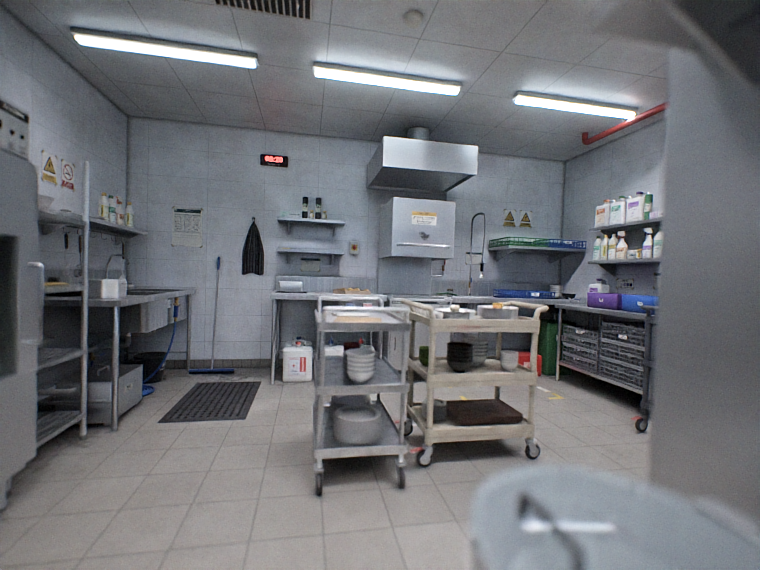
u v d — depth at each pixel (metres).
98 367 2.924
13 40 2.431
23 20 2.472
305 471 2.093
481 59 2.740
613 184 4.194
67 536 1.531
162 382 3.634
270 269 4.305
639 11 0.643
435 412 2.358
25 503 1.733
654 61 2.694
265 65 2.915
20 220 1.631
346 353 2.212
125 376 2.767
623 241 3.781
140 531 1.574
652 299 3.148
